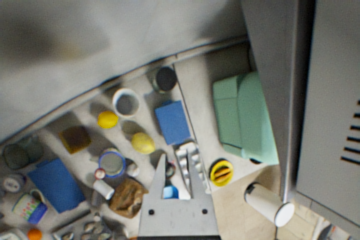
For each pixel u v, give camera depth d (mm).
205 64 471
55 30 118
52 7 94
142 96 473
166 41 276
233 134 569
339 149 206
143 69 393
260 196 1878
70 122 436
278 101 254
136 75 398
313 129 227
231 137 591
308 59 182
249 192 2003
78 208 622
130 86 441
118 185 640
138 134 506
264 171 1972
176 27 227
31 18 93
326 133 212
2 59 115
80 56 189
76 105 395
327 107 189
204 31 291
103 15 130
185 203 156
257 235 2813
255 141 486
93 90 380
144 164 631
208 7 192
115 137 524
